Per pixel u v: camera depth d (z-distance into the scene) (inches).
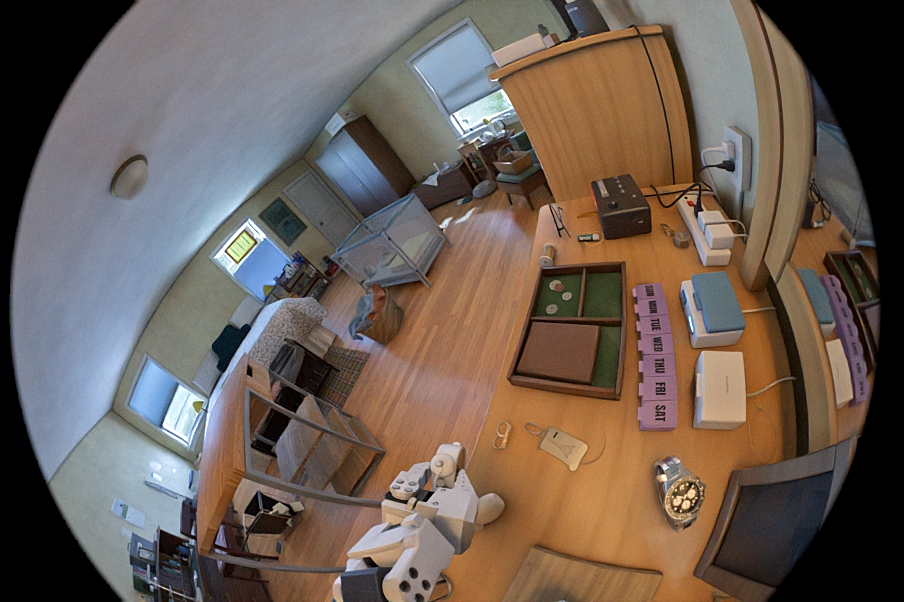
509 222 89.66
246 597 21.30
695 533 3.51
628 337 11.75
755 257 5.93
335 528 43.76
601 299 14.08
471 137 115.07
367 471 51.34
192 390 98.52
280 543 44.48
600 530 6.54
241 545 49.98
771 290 6.38
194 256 104.57
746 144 4.96
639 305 11.51
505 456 11.76
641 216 13.88
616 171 20.13
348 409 72.40
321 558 37.86
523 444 11.69
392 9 40.99
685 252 11.75
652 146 15.65
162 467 56.06
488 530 9.25
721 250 8.83
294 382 73.23
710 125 8.69
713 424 5.67
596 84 13.77
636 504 6.39
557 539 7.31
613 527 6.30
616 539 5.80
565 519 7.83
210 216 90.66
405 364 71.34
